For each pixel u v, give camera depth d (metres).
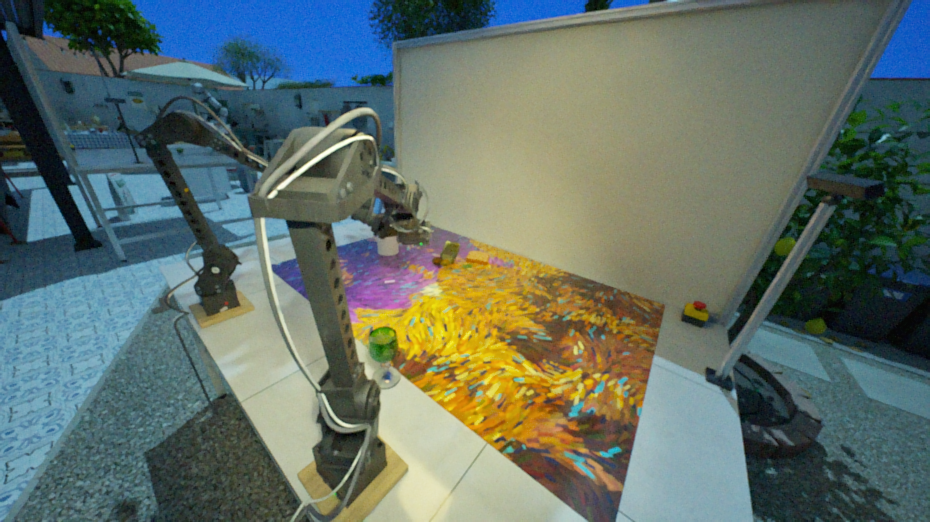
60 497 1.060
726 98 0.909
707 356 0.906
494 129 1.441
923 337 2.182
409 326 0.935
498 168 1.493
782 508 1.206
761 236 0.953
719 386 0.792
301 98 7.209
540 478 0.548
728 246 1.014
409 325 0.940
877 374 2.006
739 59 0.866
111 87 7.509
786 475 1.334
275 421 0.614
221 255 0.860
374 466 0.499
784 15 0.788
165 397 1.473
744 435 1.392
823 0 0.740
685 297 1.143
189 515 1.049
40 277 2.353
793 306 1.359
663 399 0.741
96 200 2.437
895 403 1.770
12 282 2.259
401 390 0.711
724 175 0.966
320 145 0.318
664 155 1.051
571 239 1.364
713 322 1.086
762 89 0.855
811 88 0.797
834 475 1.345
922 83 2.111
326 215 0.280
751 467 1.354
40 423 1.294
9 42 2.313
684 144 1.007
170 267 1.166
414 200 0.749
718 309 1.087
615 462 0.585
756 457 1.406
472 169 1.595
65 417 1.329
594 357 0.864
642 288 1.233
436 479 0.536
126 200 3.629
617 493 0.533
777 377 1.771
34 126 2.416
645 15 0.952
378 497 0.489
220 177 4.684
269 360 0.765
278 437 0.584
